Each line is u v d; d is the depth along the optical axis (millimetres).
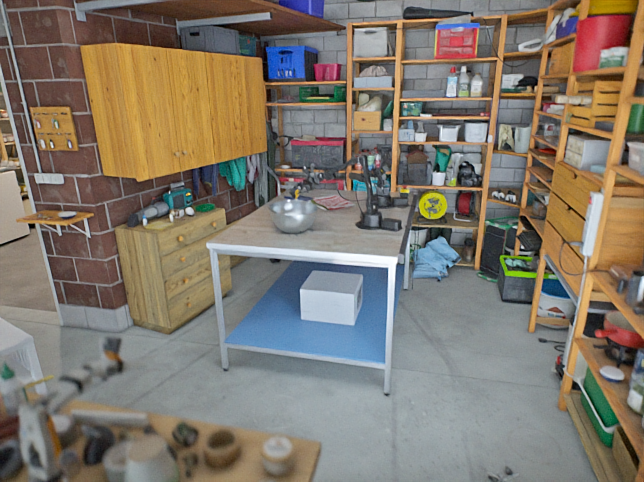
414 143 4060
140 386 2684
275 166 4623
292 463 1127
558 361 2589
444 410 2441
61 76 2693
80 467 1143
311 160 4388
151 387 2673
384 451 2172
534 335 3162
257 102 3977
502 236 3912
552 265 2802
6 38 2696
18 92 2803
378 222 2725
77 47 2705
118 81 2672
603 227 2062
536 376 2714
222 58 3462
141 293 3215
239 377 2753
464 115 3923
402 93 3954
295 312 3074
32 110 2798
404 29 4171
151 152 2929
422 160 4168
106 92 2742
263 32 4296
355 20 4314
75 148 2816
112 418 1280
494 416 2390
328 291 2864
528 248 3079
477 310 3531
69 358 2980
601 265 2163
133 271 3176
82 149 2832
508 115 4273
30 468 985
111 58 2640
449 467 2074
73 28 2668
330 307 2893
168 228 3076
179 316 3246
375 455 2149
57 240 3133
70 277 3220
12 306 3728
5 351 2291
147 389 2655
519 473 1952
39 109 2784
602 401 2048
